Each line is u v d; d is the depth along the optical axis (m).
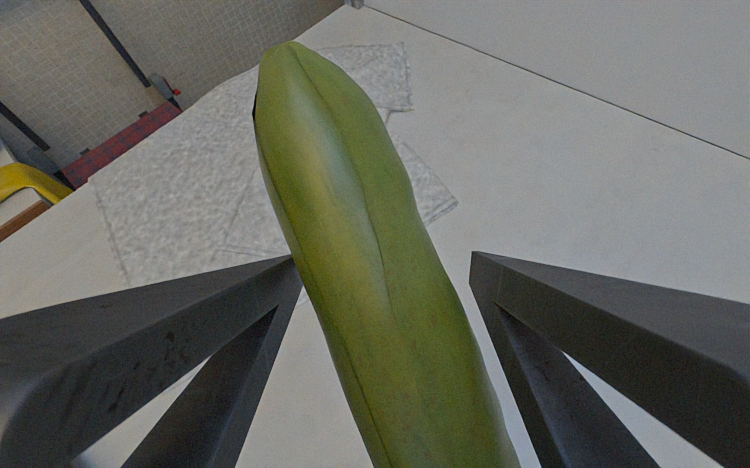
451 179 0.545
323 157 0.084
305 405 0.414
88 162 0.956
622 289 0.061
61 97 1.006
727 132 0.506
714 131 0.515
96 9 0.960
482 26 0.644
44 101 0.986
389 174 0.089
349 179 0.085
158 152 0.633
